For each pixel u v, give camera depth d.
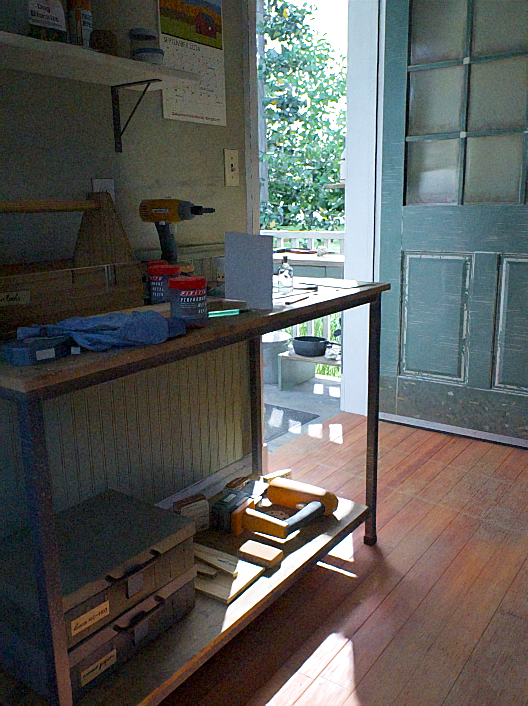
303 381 3.951
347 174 3.110
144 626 1.372
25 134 1.477
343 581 1.882
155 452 1.955
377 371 1.945
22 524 1.595
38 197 1.524
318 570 1.940
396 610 1.746
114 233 1.472
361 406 3.322
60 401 1.644
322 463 2.726
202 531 1.902
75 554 1.340
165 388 1.957
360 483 2.528
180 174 1.902
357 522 1.989
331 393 3.707
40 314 1.253
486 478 2.554
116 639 1.323
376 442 2.002
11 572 1.278
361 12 2.912
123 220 1.745
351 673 1.517
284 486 2.022
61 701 1.078
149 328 1.119
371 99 2.953
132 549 1.355
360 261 3.161
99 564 1.301
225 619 1.500
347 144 3.079
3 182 1.447
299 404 3.518
